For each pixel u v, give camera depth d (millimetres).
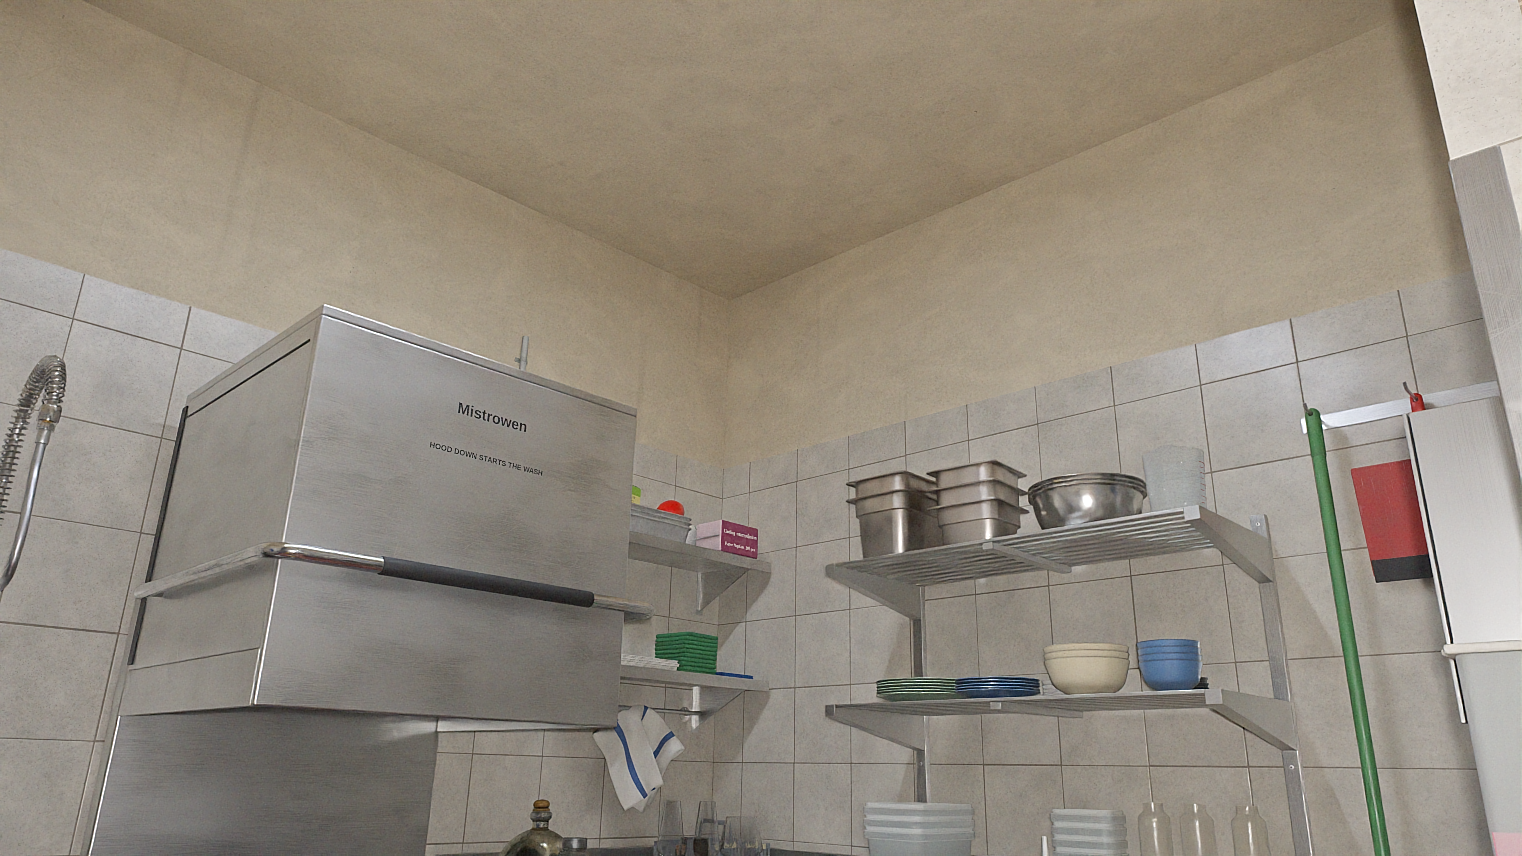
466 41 2265
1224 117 2360
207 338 2209
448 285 2678
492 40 2260
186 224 2227
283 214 2392
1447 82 758
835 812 2645
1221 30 2183
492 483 1816
